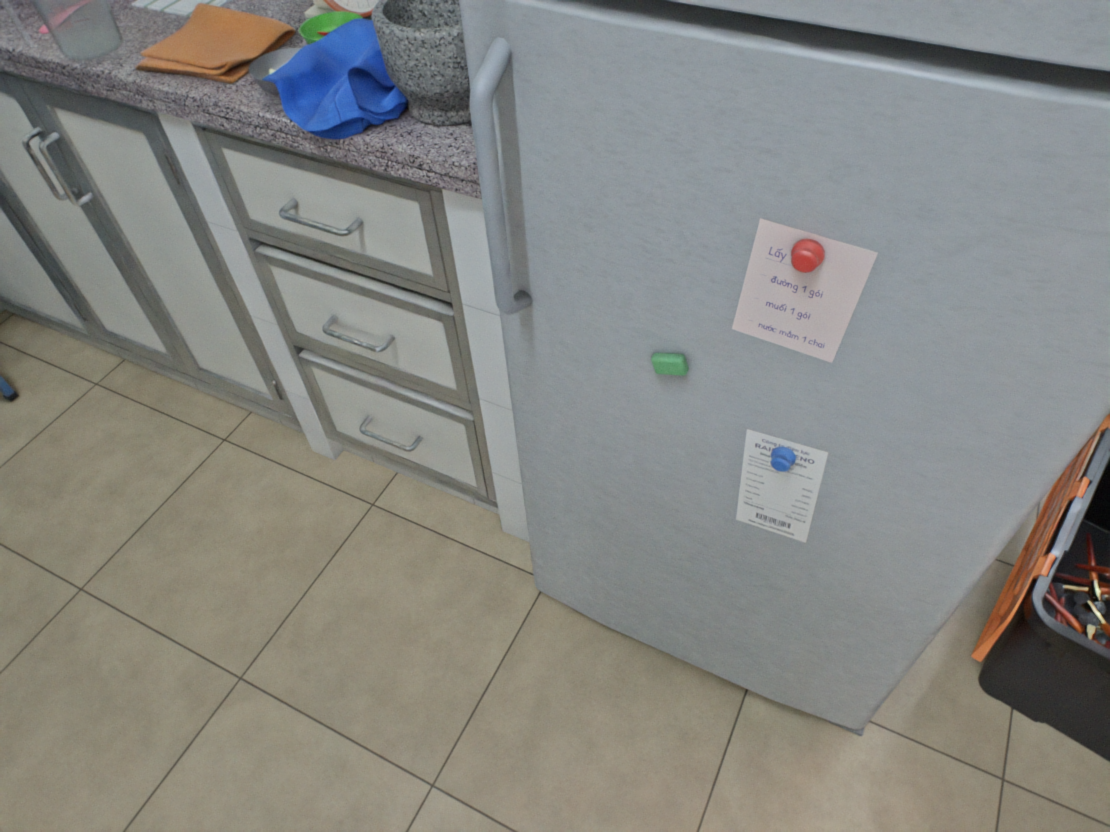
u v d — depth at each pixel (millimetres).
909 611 907
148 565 1522
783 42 522
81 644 1421
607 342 804
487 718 1306
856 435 736
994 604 1401
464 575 1481
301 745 1290
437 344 1186
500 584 1466
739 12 554
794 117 546
